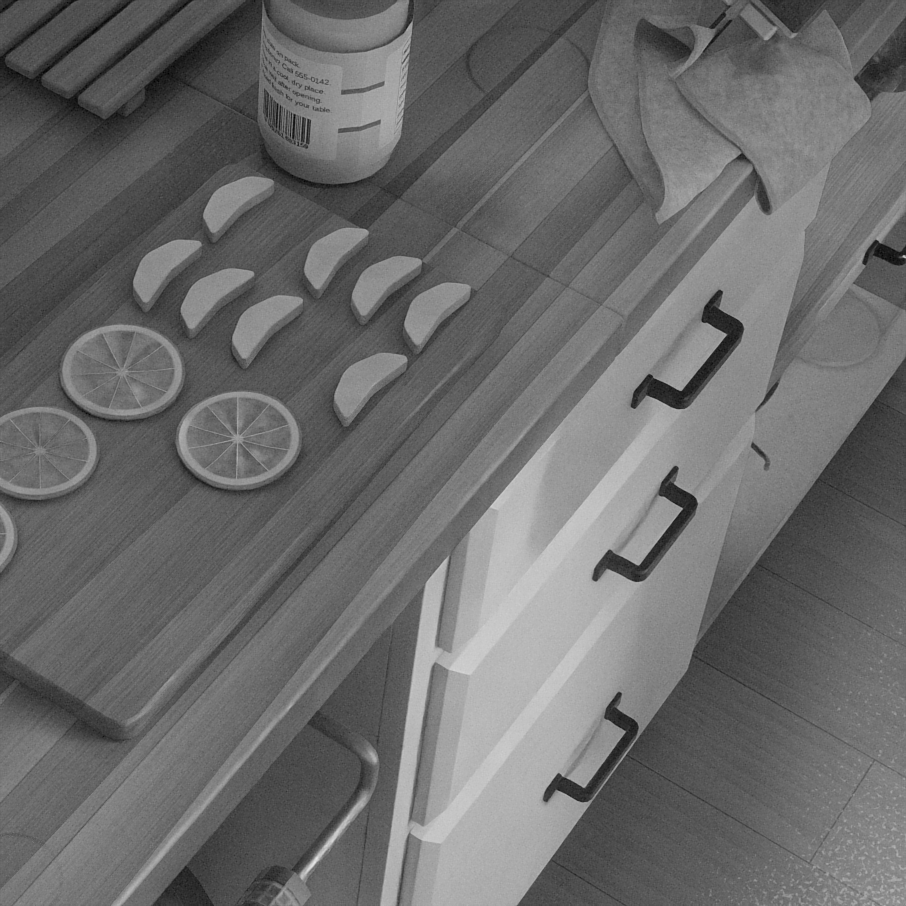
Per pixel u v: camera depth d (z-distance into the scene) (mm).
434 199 1473
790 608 2448
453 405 1365
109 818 1169
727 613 2435
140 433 1307
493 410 1366
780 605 2449
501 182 1489
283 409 1321
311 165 1450
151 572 1247
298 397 1336
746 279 1693
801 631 2430
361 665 1529
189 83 1519
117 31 1513
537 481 1467
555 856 2231
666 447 1721
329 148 1439
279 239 1414
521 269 1441
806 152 1547
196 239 1407
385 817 1628
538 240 1459
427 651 1506
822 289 2068
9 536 1247
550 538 1558
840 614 2449
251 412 1320
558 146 1515
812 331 2093
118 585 1240
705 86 1537
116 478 1285
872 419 2629
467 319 1387
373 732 1570
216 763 1195
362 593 1272
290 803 1689
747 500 2403
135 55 1500
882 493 2561
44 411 1305
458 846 1741
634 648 1955
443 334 1378
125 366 1333
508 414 1365
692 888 2224
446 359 1366
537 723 1777
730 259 1626
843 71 1569
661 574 1911
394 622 1478
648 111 1527
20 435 1293
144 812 1173
